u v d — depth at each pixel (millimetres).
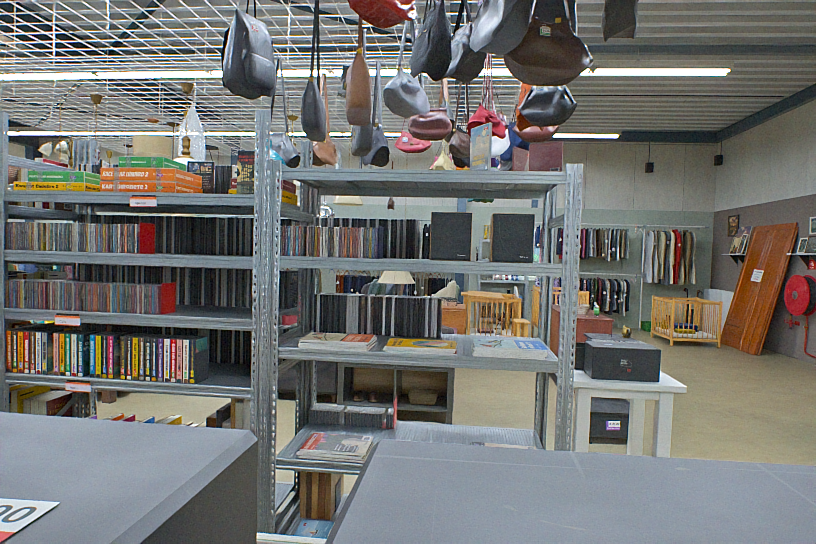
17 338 2349
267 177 2177
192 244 2716
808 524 127
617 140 10991
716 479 153
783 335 8307
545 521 126
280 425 4260
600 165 11162
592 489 145
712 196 10954
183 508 135
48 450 159
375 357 2170
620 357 2394
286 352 2209
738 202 9990
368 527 121
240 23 2536
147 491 135
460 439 2528
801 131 8122
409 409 4445
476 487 144
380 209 11542
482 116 3111
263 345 2207
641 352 2384
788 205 8290
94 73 6522
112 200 2258
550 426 4439
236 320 2221
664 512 132
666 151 11013
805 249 7747
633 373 2391
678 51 6456
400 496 137
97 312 2295
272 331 2204
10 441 165
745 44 6419
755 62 6970
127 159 2296
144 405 4671
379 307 2616
